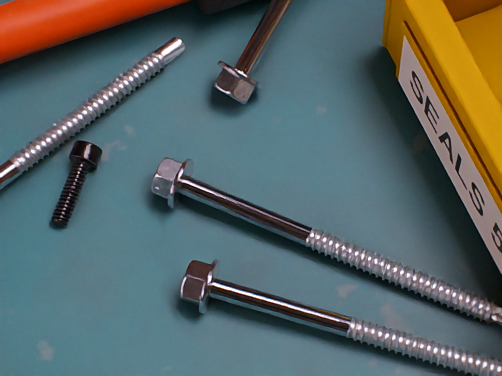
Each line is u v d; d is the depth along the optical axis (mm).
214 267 363
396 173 388
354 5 411
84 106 391
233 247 380
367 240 380
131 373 366
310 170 389
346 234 381
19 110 399
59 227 384
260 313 372
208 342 369
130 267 378
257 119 396
